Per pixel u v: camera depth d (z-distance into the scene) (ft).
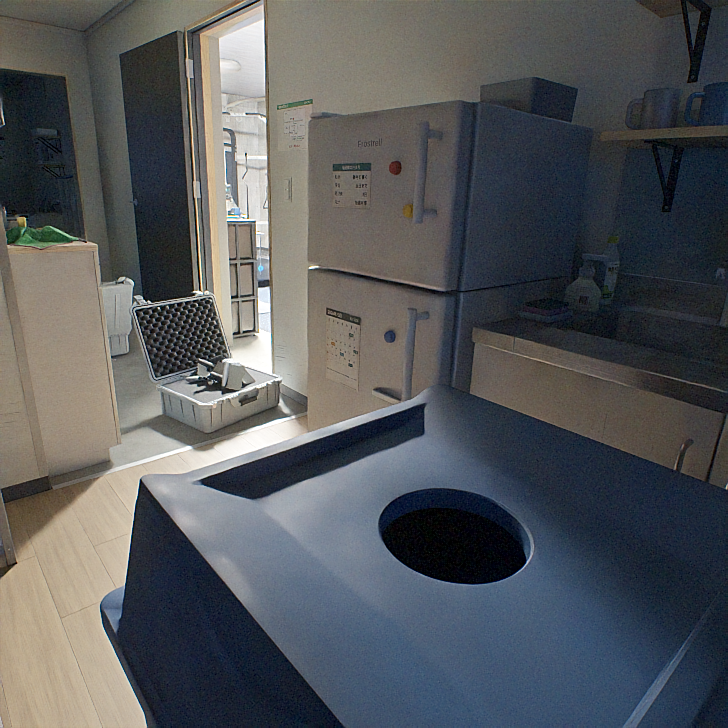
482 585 1.337
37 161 22.156
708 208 4.057
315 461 1.924
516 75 5.062
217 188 11.213
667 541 1.509
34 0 12.135
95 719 3.646
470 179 3.548
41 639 4.276
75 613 4.555
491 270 3.949
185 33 9.976
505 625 1.211
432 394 2.378
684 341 4.042
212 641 1.164
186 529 1.328
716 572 1.399
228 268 11.880
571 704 1.022
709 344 3.914
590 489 1.729
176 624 1.300
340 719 0.859
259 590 1.160
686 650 1.080
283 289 9.025
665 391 2.720
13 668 4.004
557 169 4.188
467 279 3.782
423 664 1.086
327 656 1.008
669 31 4.027
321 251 4.636
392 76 6.264
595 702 1.028
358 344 4.473
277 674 0.991
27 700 3.758
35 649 4.180
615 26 4.312
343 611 1.189
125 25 12.209
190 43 10.078
